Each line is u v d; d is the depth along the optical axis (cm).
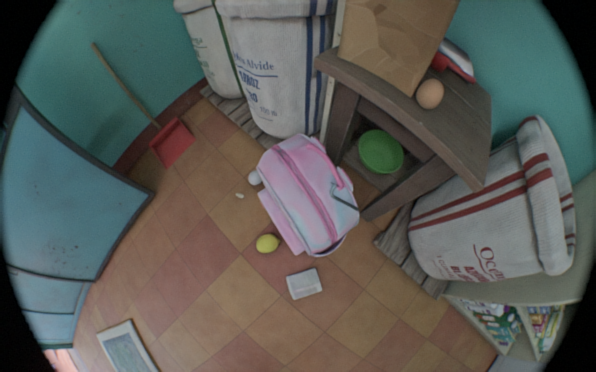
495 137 36.5
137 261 70.5
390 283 68.6
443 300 63.0
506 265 21.0
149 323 58.9
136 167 90.0
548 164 10.1
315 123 71.0
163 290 66.5
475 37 22.2
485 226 27.3
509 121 28.6
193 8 38.4
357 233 76.8
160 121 90.6
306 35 35.1
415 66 21.1
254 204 81.7
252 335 61.6
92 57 30.2
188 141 94.2
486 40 19.9
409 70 22.5
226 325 62.8
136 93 65.3
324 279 70.4
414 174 36.9
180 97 91.9
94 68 34.9
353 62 28.7
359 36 23.6
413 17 15.1
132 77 57.4
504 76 22.1
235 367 54.9
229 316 64.4
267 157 42.9
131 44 44.6
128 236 74.9
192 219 79.2
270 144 81.9
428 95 21.8
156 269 69.9
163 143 94.7
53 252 26.2
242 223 78.7
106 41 31.7
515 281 24.6
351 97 35.0
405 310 63.6
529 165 15.2
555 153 13.6
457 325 56.4
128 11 30.0
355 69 28.1
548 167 10.1
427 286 59.1
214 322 63.0
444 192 46.3
